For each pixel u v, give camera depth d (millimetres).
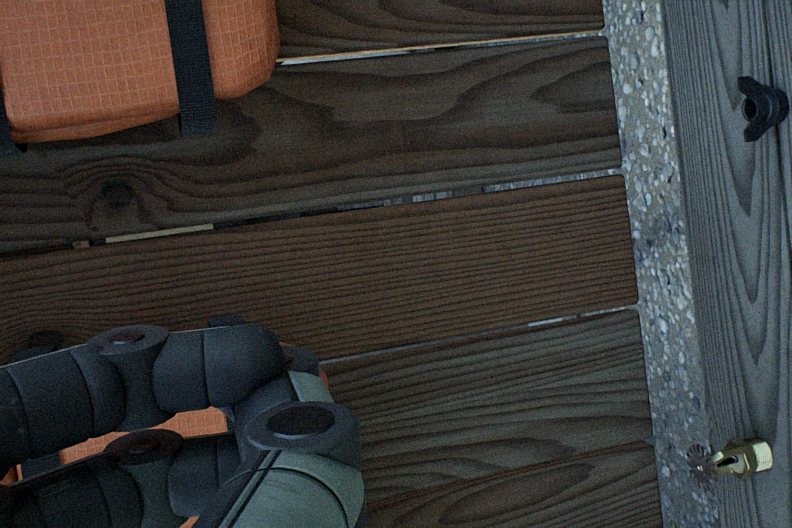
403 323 721
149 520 174
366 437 715
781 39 599
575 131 757
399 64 715
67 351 166
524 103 744
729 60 655
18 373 157
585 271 763
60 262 650
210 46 541
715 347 724
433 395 729
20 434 153
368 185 710
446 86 726
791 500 660
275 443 146
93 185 655
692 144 714
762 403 676
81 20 521
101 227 657
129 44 528
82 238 655
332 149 702
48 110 521
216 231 681
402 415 722
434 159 724
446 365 731
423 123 721
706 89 686
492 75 736
